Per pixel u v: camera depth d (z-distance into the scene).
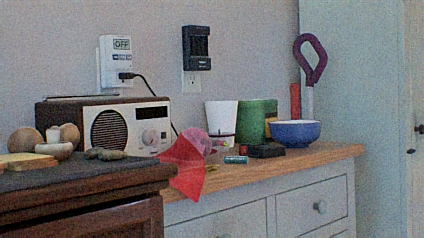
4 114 1.103
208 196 0.999
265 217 1.128
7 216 0.551
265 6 1.752
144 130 1.129
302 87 1.842
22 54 1.131
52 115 1.048
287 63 1.845
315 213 1.273
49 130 0.725
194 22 1.510
